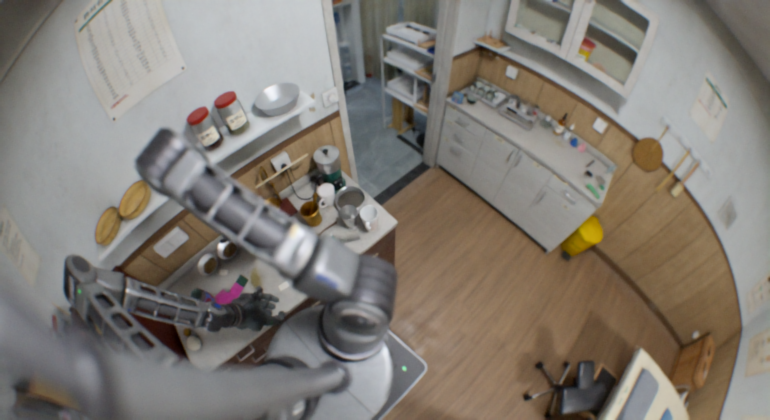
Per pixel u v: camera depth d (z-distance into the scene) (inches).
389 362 23.22
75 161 17.90
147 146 13.43
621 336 61.82
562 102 63.44
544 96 67.10
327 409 20.44
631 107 46.57
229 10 25.23
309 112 47.35
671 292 53.89
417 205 94.75
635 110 45.95
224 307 27.65
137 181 28.55
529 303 72.97
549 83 63.32
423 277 79.63
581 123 62.11
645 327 61.19
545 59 59.66
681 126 35.11
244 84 34.49
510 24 52.89
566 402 40.88
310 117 48.32
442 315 72.71
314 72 42.18
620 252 70.71
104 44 13.87
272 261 16.00
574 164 61.47
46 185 12.88
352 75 140.57
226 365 39.79
